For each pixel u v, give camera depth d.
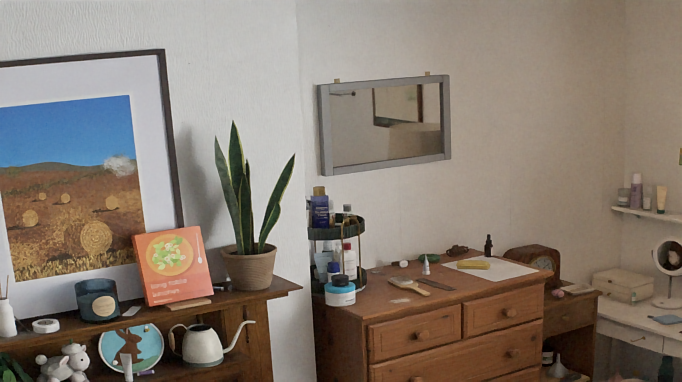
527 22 3.801
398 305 3.172
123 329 2.855
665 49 3.956
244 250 2.922
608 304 4.106
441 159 3.672
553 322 3.807
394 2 3.449
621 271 4.275
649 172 4.165
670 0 3.876
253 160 3.011
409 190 3.659
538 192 4.020
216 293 2.924
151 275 2.770
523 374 3.540
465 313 3.319
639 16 4.032
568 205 4.133
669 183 4.083
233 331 3.010
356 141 3.468
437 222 3.764
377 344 3.138
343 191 3.503
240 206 2.890
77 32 2.629
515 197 3.956
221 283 3.026
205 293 2.853
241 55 2.913
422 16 3.526
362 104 3.449
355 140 3.465
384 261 3.667
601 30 4.031
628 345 4.446
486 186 3.859
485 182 3.852
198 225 2.957
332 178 3.466
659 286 4.230
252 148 3.001
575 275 4.252
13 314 2.559
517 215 3.983
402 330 3.181
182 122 2.858
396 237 3.673
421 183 3.682
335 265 3.271
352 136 3.455
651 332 3.819
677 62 3.918
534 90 3.892
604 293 4.219
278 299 3.165
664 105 4.023
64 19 2.601
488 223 3.906
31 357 2.737
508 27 3.753
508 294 3.408
